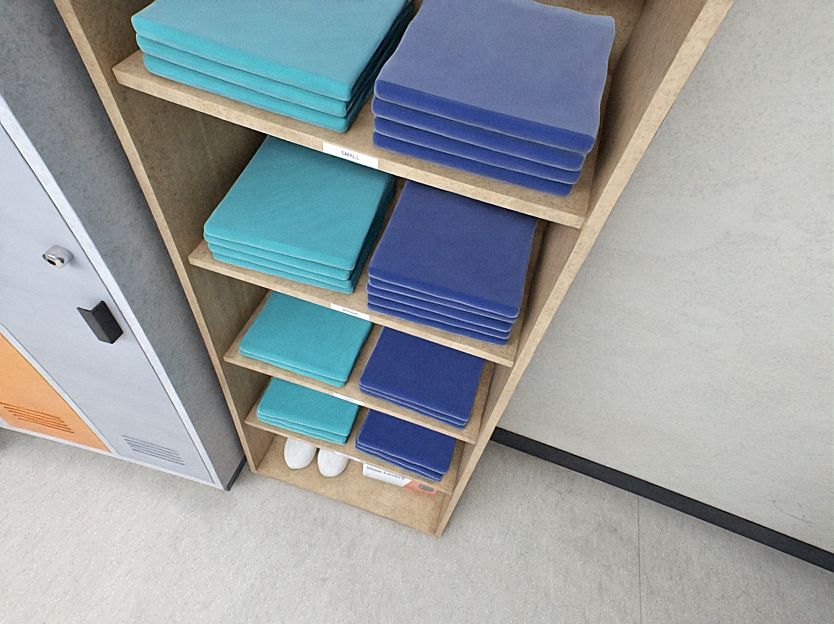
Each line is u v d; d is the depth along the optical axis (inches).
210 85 25.21
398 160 24.66
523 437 68.19
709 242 38.94
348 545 61.70
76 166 27.29
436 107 22.32
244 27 24.97
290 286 35.10
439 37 25.35
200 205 35.24
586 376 54.97
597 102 23.50
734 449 56.60
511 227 35.35
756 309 42.31
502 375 38.41
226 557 59.83
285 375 44.96
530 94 23.25
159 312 37.23
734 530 68.36
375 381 42.83
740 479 60.30
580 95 23.63
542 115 22.34
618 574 63.83
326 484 64.72
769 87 30.90
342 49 25.22
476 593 60.51
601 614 61.17
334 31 25.95
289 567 59.82
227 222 33.47
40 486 62.65
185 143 32.02
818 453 53.06
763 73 30.49
